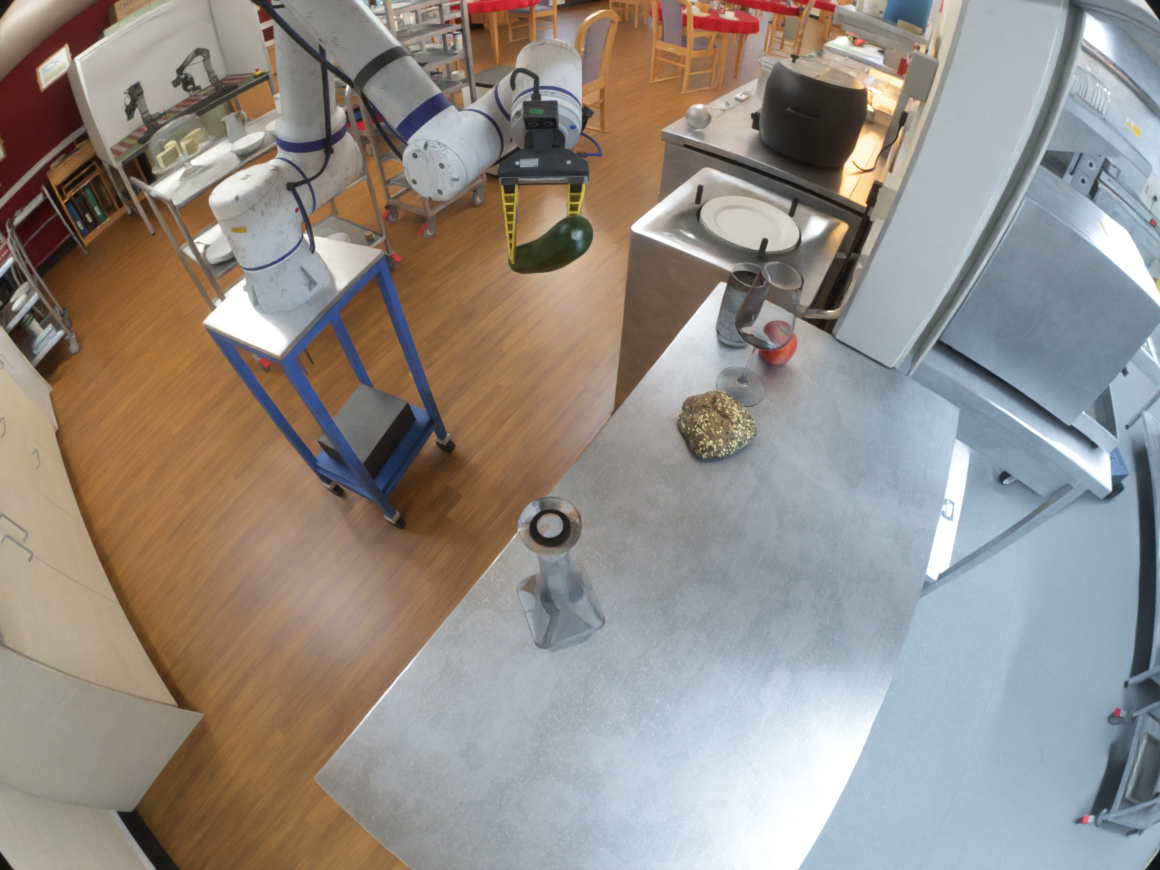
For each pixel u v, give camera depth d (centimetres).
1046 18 25.5
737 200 119.5
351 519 163.4
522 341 209.4
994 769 107.5
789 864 40.5
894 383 79.3
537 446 180.5
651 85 406.3
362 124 316.5
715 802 45.6
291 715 125.0
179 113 259.2
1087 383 66.6
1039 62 31.2
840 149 122.6
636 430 73.4
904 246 64.1
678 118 355.6
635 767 48.3
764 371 80.1
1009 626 135.9
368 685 132.6
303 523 161.9
